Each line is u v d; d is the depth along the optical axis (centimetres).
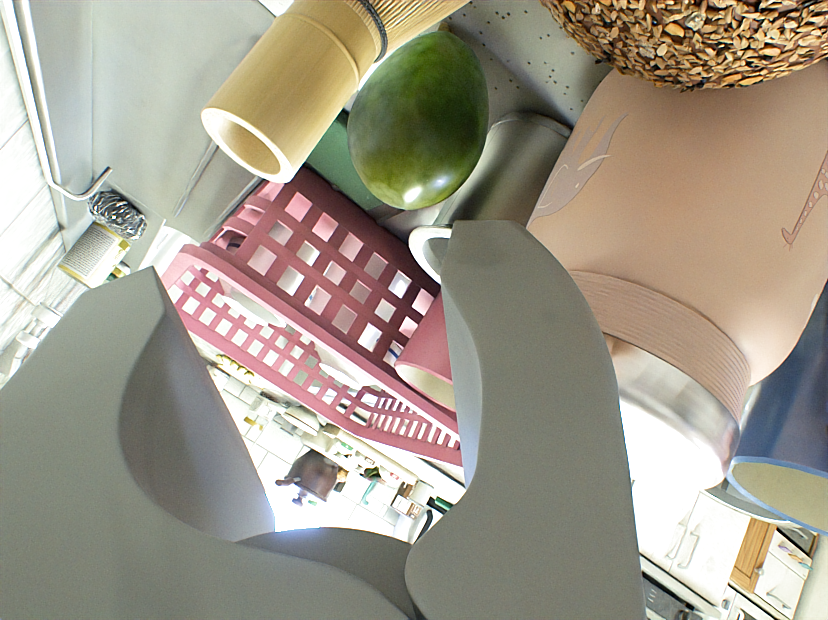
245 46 34.1
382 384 42.0
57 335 11.0
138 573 6.9
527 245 11.4
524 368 8.4
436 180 22.3
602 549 6.5
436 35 23.0
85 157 65.2
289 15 16.2
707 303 16.0
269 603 6.4
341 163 38.1
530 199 24.9
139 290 11.8
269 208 40.7
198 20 34.2
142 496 7.6
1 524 7.5
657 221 16.1
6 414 9.2
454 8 19.3
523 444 7.5
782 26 12.2
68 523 7.4
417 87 21.4
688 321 15.9
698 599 232.9
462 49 23.1
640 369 15.1
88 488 7.7
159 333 10.5
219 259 37.8
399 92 21.4
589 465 7.2
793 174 16.5
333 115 16.9
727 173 16.3
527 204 24.9
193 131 48.0
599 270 16.9
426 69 21.7
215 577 6.7
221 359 173.3
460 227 12.4
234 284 38.3
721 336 16.2
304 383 77.6
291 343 76.8
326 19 16.2
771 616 288.6
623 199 16.8
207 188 58.0
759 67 13.3
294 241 41.2
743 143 16.5
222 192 56.8
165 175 61.0
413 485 200.2
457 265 11.0
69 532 7.3
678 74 14.5
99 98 52.1
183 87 42.3
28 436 8.6
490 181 25.2
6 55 35.9
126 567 6.9
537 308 9.5
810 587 288.0
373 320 43.2
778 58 13.0
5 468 8.2
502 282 10.3
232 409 216.9
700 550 237.6
